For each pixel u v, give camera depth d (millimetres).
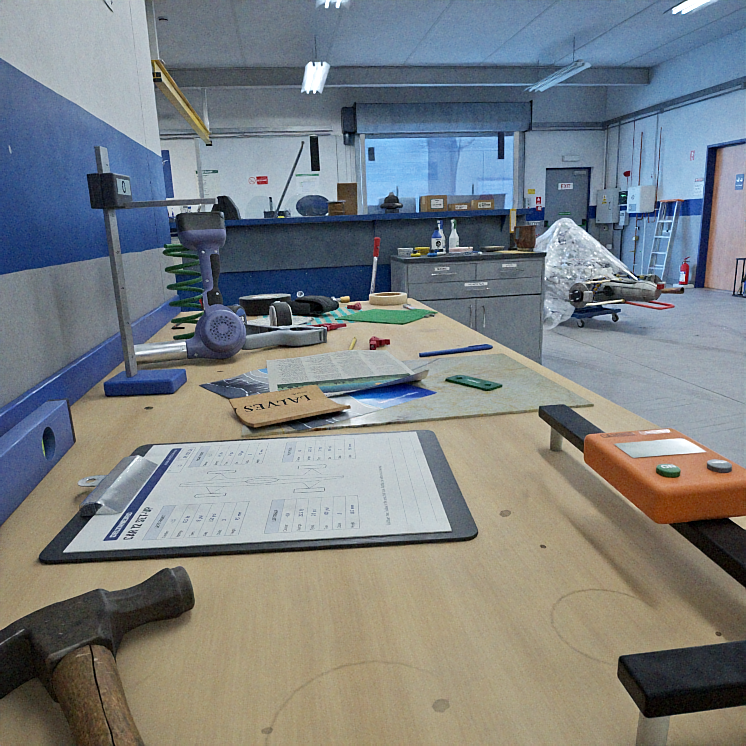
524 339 4064
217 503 480
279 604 354
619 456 387
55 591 375
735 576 306
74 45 946
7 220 669
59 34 879
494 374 849
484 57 8635
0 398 623
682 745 246
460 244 4488
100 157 770
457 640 317
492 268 3909
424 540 414
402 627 329
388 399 748
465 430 636
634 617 328
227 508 470
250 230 4237
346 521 442
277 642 321
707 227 8654
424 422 667
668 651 244
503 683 285
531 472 524
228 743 258
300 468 543
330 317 1464
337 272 4421
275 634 327
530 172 10988
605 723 259
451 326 1272
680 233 9149
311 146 4268
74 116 925
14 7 723
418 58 8559
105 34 1138
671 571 369
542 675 289
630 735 252
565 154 11004
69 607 311
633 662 239
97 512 467
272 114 10091
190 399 799
